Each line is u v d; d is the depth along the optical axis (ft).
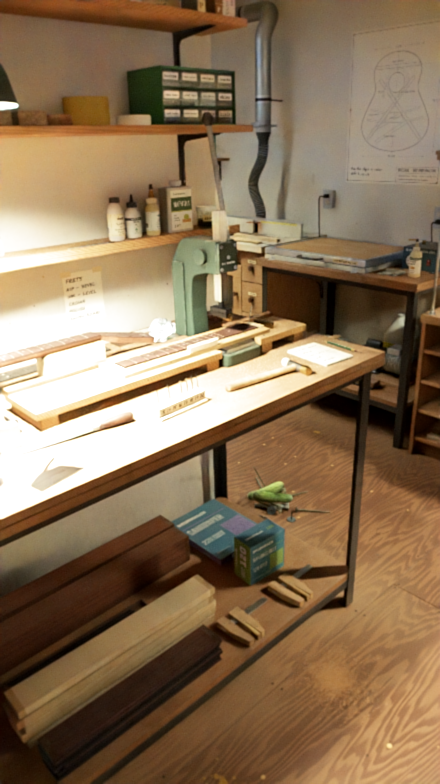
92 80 5.197
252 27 12.147
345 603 6.530
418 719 5.177
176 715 4.852
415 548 7.392
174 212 5.859
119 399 4.539
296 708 5.322
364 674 5.650
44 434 4.016
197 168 6.261
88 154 5.367
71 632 5.629
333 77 11.139
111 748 4.517
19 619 5.365
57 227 5.355
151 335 5.473
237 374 4.965
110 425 4.057
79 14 4.688
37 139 5.007
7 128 4.125
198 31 5.411
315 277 10.040
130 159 5.680
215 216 4.921
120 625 5.185
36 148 5.023
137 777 4.758
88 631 5.588
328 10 10.803
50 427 4.092
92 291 5.784
